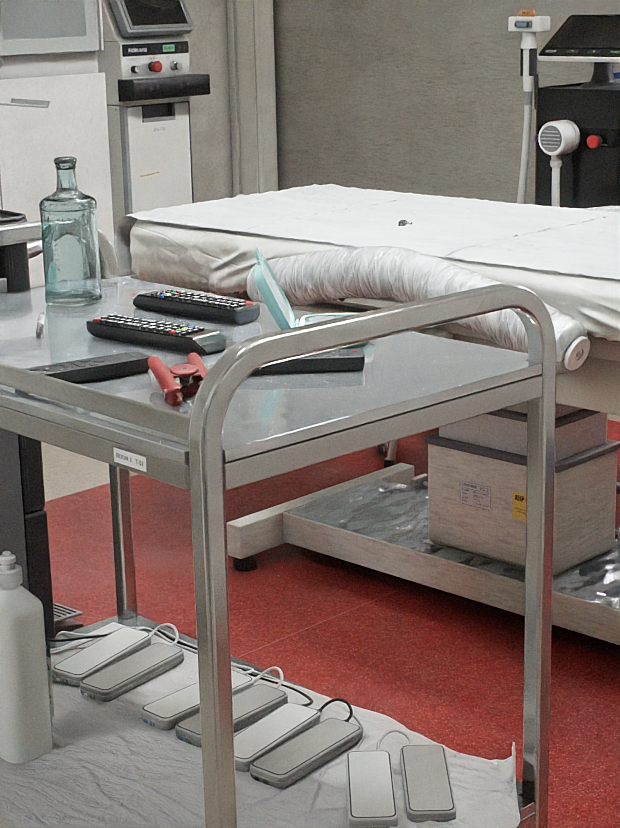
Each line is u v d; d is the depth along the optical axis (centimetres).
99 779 191.4
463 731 248.8
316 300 271.4
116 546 239.3
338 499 330.9
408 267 252.2
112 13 446.6
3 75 415.0
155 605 302.6
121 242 321.6
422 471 381.9
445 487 297.8
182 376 160.1
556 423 278.5
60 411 156.1
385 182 556.2
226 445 143.1
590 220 295.7
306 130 577.5
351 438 152.5
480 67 517.5
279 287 190.0
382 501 329.0
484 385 165.1
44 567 252.3
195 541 143.2
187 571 319.9
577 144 433.6
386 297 262.0
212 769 148.3
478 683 265.7
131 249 315.8
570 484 282.6
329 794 186.8
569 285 243.3
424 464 387.4
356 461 391.1
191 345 178.2
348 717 203.7
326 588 309.1
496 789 185.7
